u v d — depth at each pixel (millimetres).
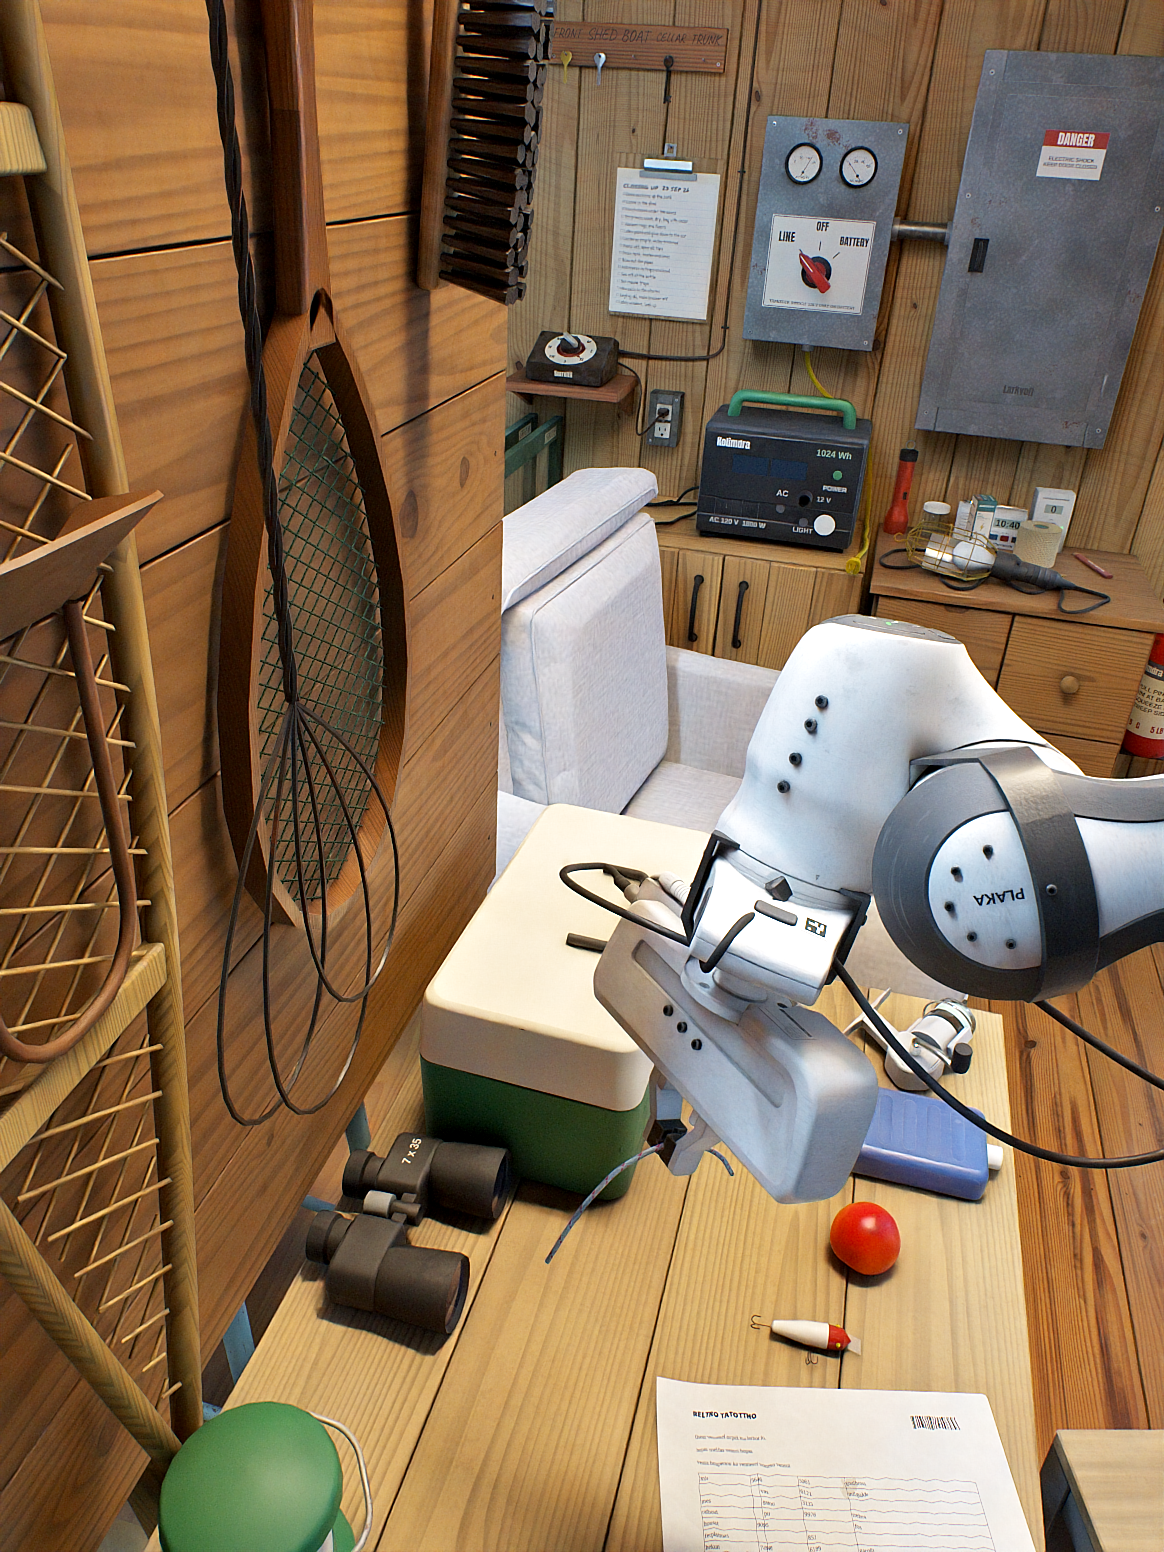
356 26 701
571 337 2476
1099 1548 850
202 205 581
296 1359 881
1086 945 455
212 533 642
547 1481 812
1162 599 2554
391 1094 2137
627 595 1872
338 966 932
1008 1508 813
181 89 549
